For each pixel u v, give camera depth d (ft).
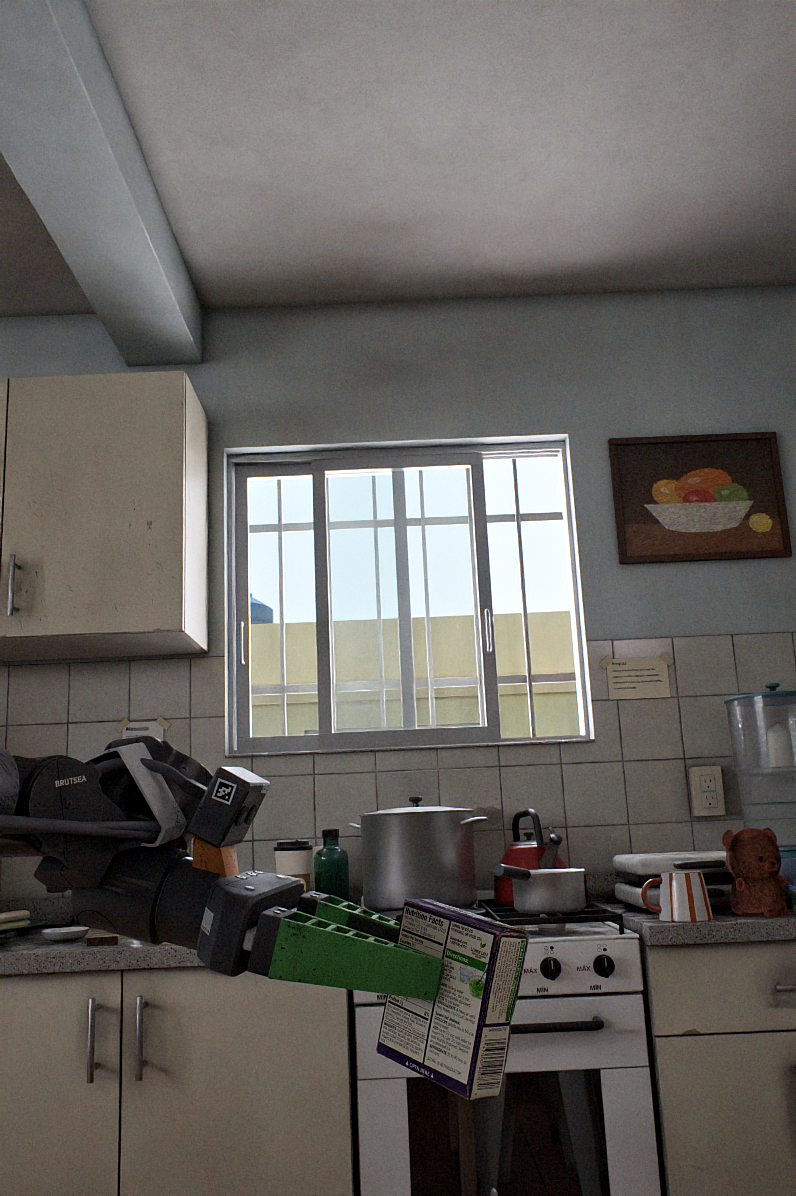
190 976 5.878
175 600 7.315
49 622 7.282
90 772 1.882
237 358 8.804
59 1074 5.763
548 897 6.286
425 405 8.703
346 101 6.433
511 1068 5.791
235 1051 5.788
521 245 8.134
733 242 8.224
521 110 6.585
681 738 8.055
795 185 7.506
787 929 5.849
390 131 6.729
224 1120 5.707
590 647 8.219
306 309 8.906
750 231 8.078
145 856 1.949
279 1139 5.685
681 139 6.937
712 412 8.682
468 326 8.866
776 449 8.552
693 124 6.791
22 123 5.747
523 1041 5.823
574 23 5.882
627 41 6.037
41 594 7.328
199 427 8.236
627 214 7.777
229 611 8.474
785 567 8.377
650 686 8.137
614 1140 5.707
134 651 8.015
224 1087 5.746
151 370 8.781
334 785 7.980
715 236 8.127
